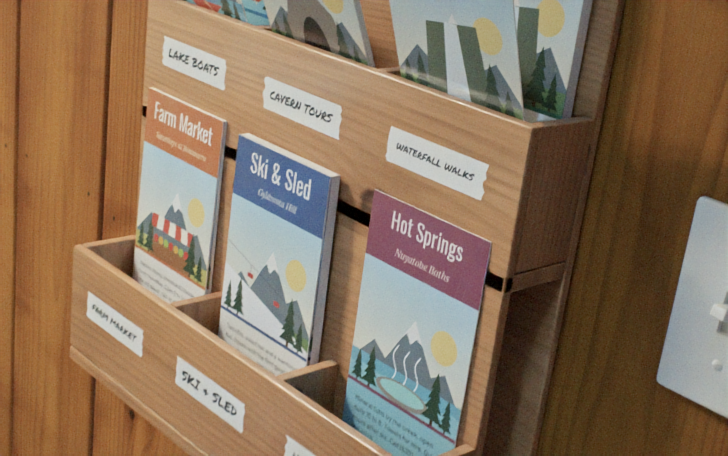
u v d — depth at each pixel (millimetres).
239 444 780
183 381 820
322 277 764
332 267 768
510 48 621
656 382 668
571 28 651
